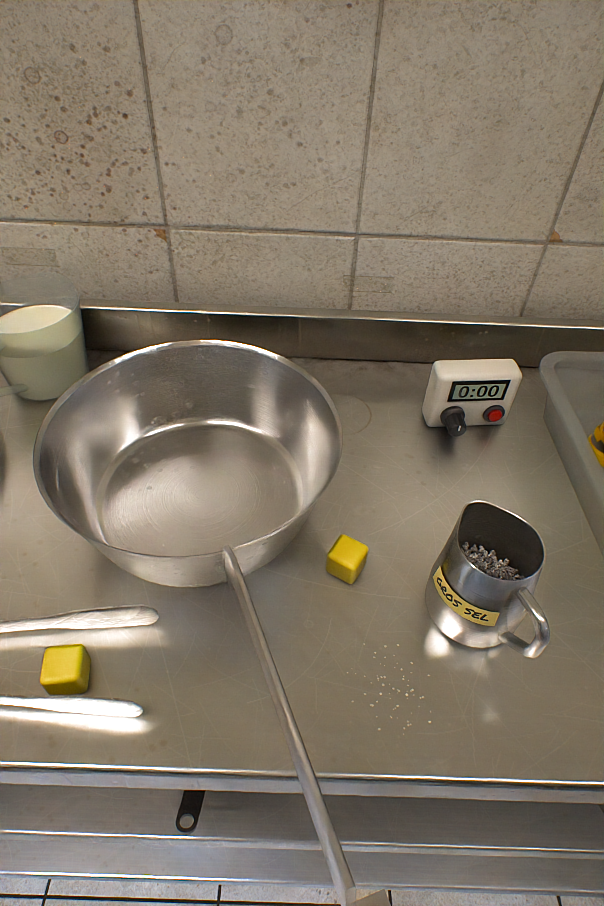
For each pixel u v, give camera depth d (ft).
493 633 1.390
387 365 2.232
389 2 1.543
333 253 2.061
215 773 1.252
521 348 2.179
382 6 1.550
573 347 2.170
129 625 1.464
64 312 2.052
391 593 1.556
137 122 1.768
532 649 1.277
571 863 2.961
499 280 2.123
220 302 2.216
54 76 1.685
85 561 1.593
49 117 1.763
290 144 1.803
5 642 1.428
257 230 2.006
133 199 1.938
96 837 2.156
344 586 1.566
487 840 2.181
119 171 1.874
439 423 1.979
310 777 0.809
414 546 1.663
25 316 2.028
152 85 1.696
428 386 1.951
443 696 1.373
